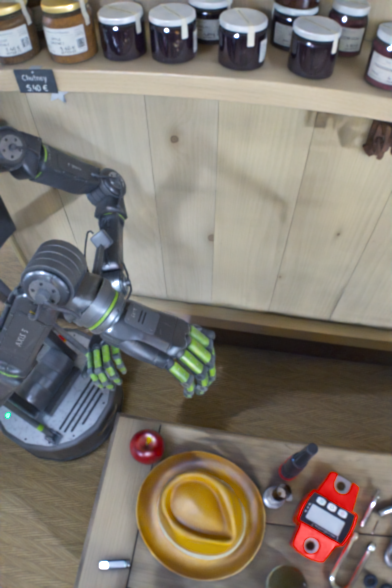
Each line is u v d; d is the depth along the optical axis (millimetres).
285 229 1328
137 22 706
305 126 1010
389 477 919
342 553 823
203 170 1193
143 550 858
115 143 1166
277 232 1347
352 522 821
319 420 1782
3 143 875
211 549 791
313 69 689
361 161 1060
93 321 507
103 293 504
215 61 748
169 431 1006
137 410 1837
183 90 749
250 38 670
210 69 732
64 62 758
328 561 828
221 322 1777
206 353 564
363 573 808
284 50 761
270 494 871
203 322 1804
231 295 1698
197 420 1805
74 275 489
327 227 1286
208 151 1134
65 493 1646
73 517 1593
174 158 1176
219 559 841
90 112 1091
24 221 1538
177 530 783
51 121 1135
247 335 1885
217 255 1502
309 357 1946
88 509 1610
